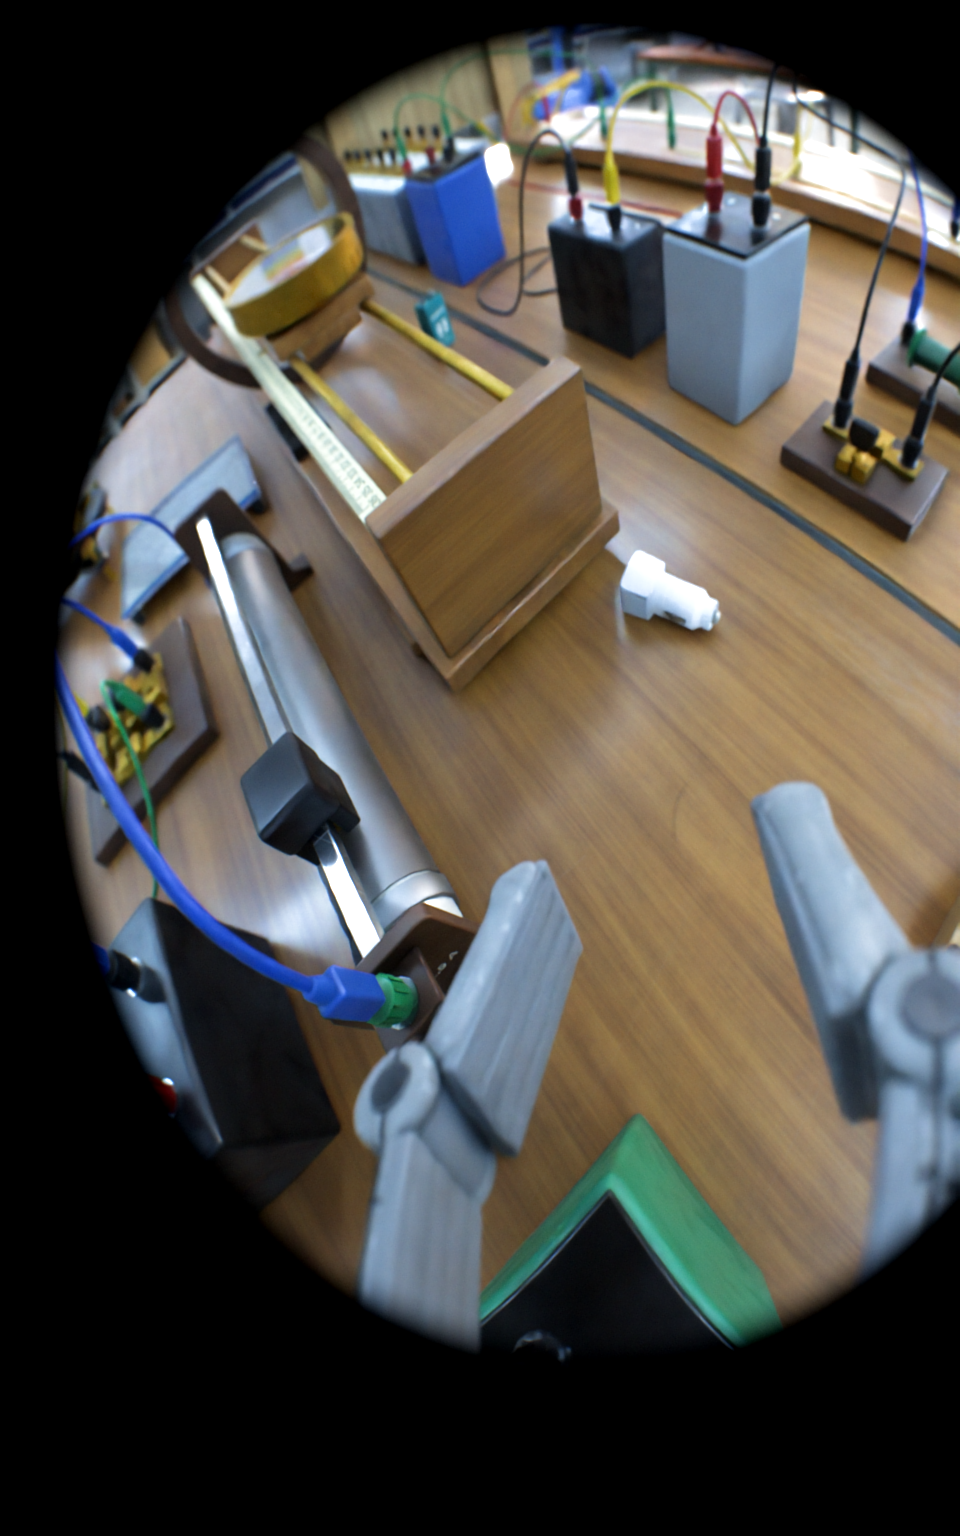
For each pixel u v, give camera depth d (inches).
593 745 10.47
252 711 12.54
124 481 21.02
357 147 26.41
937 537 11.29
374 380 16.76
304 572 14.22
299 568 14.09
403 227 21.83
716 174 11.05
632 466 14.01
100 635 15.73
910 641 10.26
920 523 11.55
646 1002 8.25
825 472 12.06
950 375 12.28
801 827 3.13
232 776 11.75
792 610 11.08
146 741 11.95
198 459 19.55
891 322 15.37
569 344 17.47
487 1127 2.98
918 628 10.36
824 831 3.07
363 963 5.85
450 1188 2.65
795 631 10.84
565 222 15.07
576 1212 4.14
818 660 10.44
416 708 11.65
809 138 110.02
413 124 28.40
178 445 20.82
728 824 9.31
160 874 3.09
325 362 18.18
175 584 15.82
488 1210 7.22
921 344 12.55
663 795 9.76
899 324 15.27
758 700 10.29
